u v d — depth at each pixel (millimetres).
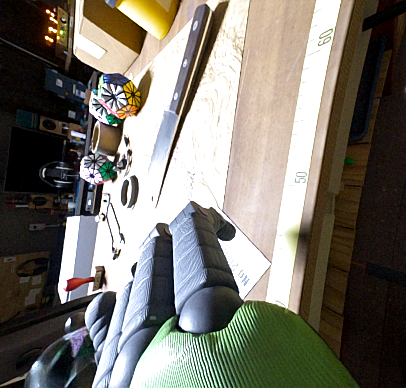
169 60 298
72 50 1631
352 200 549
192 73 224
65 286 409
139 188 340
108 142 452
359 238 747
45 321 348
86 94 1663
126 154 417
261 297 141
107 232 472
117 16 375
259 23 168
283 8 152
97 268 452
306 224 122
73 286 415
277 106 146
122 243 367
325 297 577
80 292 835
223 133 189
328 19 126
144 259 69
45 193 1820
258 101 161
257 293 144
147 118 344
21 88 1801
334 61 120
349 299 756
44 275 2083
